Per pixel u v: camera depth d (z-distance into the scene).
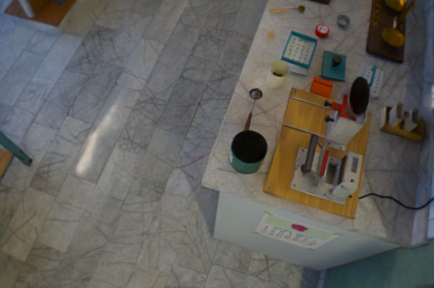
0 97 2.042
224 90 2.154
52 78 2.120
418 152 1.043
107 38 2.274
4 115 1.993
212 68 2.218
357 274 1.272
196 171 1.925
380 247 1.063
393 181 0.998
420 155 1.032
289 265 1.743
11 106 2.021
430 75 1.116
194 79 2.175
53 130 1.973
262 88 1.103
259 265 1.735
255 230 1.343
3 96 2.047
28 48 2.208
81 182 1.856
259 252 1.756
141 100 2.090
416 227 0.922
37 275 1.637
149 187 1.870
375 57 1.190
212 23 2.377
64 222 1.759
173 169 1.922
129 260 1.705
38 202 1.792
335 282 1.476
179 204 1.842
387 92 1.130
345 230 1.010
